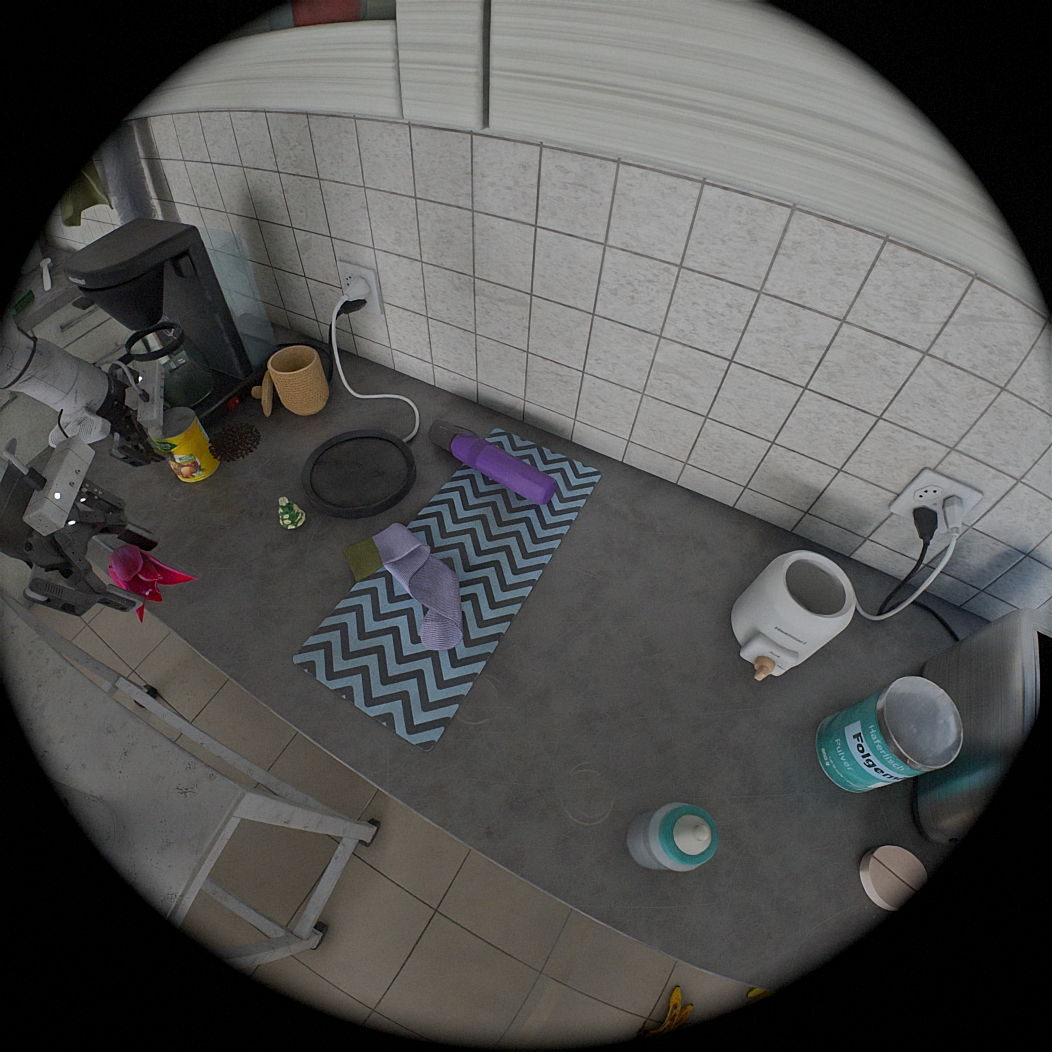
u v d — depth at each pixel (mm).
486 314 764
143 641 1474
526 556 707
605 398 765
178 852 475
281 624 623
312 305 958
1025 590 601
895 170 170
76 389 517
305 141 685
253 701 1391
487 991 981
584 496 785
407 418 886
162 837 482
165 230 651
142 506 728
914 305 465
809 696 596
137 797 505
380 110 259
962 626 665
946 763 413
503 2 191
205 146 780
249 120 699
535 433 879
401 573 658
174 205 942
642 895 455
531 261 661
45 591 349
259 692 565
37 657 594
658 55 183
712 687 601
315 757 1308
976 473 544
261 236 885
